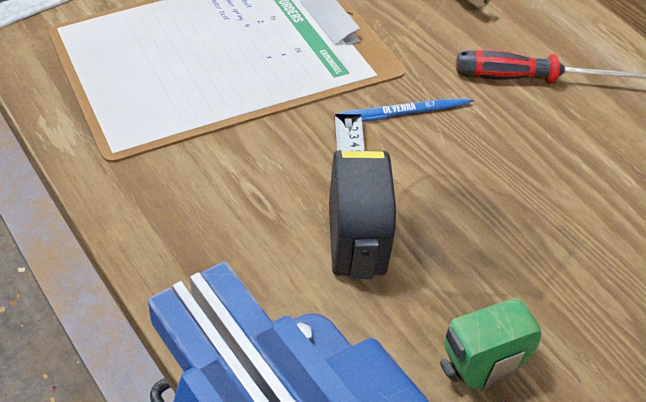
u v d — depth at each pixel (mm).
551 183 821
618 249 772
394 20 972
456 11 993
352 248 694
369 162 704
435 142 846
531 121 877
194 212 766
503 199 803
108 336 1476
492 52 900
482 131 861
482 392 666
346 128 832
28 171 1713
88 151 805
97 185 778
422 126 859
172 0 962
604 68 947
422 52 937
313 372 487
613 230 787
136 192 776
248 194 784
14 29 920
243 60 900
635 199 816
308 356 494
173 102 851
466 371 626
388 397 577
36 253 1580
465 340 615
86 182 780
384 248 696
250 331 502
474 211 790
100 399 1610
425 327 703
